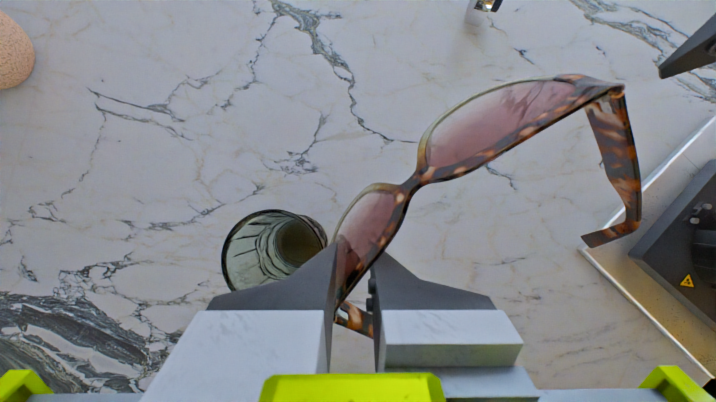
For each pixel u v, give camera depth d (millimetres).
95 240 299
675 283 273
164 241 299
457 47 294
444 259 299
